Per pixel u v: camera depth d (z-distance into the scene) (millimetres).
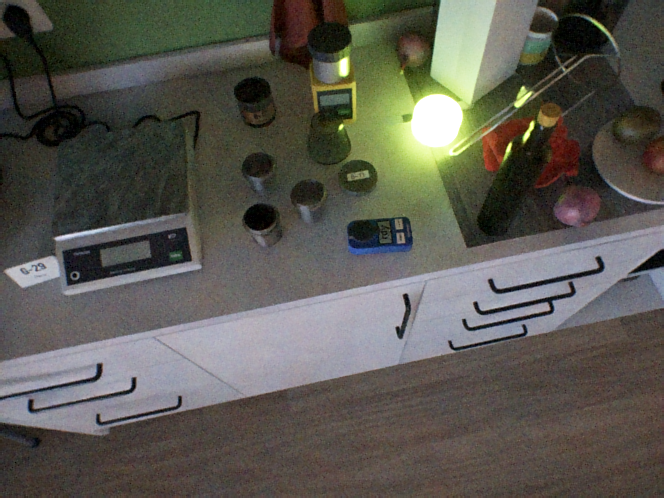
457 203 872
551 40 953
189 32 973
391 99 994
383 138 949
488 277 901
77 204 818
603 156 895
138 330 790
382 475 1482
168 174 839
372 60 1047
